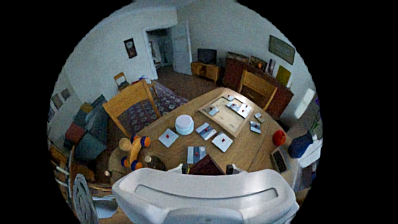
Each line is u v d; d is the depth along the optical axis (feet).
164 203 0.171
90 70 2.933
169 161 0.890
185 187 0.234
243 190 0.170
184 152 0.936
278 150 0.569
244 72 1.747
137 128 4.507
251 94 4.215
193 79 7.698
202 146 0.956
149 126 1.214
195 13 2.239
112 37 2.140
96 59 2.697
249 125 1.047
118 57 4.421
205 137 0.985
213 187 0.219
